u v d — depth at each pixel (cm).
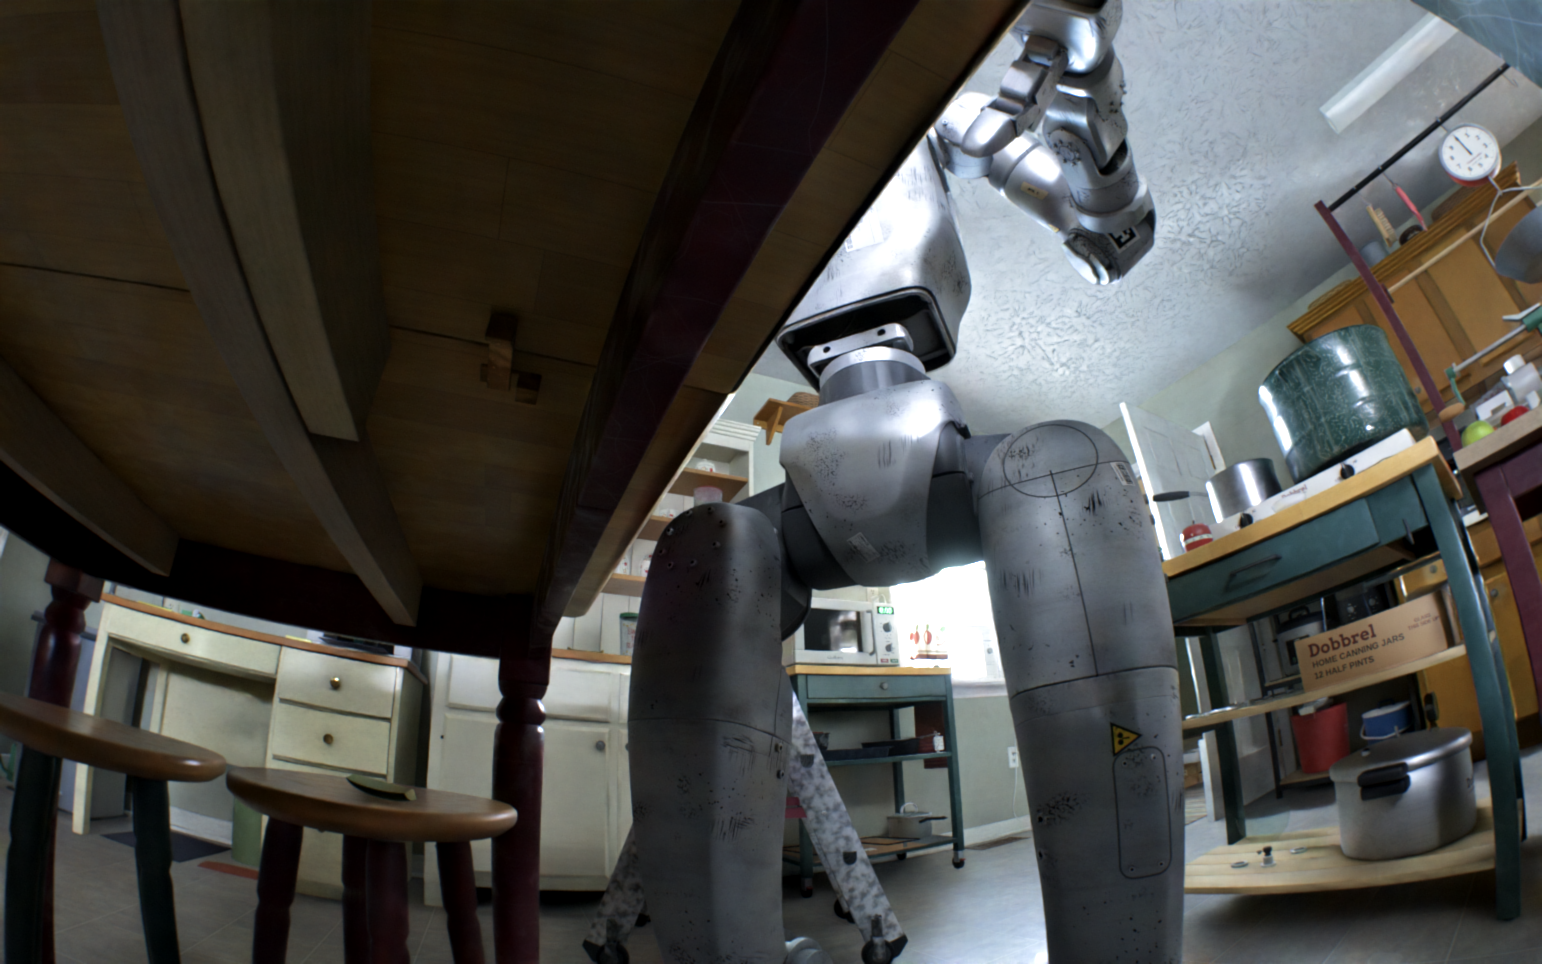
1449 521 65.2
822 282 46.1
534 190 21.6
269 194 13.1
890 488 37.1
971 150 30.7
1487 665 54.0
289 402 22.9
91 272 19.2
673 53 17.0
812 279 27.5
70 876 55.3
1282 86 154.4
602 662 190.1
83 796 84.0
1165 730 22.0
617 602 241.1
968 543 37.1
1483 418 83.0
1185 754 330.9
